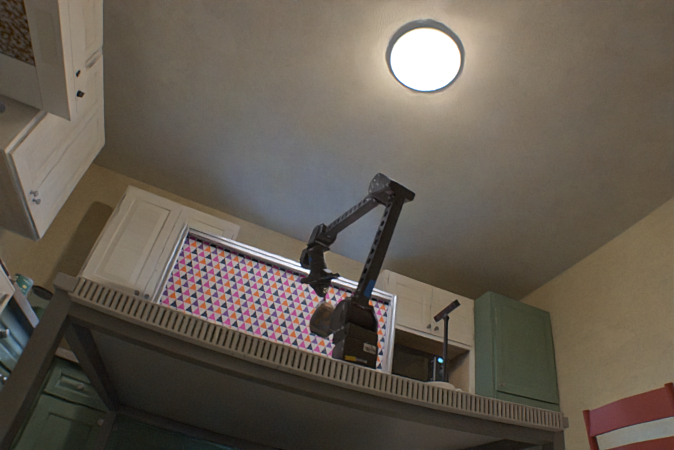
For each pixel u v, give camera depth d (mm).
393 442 1329
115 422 1582
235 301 2113
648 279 2453
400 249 3291
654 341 2257
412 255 3331
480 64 2018
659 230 2490
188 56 2191
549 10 1743
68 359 1725
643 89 1946
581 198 2605
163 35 2099
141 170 2978
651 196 2489
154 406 1499
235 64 2204
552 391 2779
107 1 1962
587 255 3041
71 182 2095
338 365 849
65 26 1269
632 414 1165
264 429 1452
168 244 2570
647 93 1958
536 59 1942
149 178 3037
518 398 2636
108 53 2215
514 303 3090
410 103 2262
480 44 1935
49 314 713
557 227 2851
